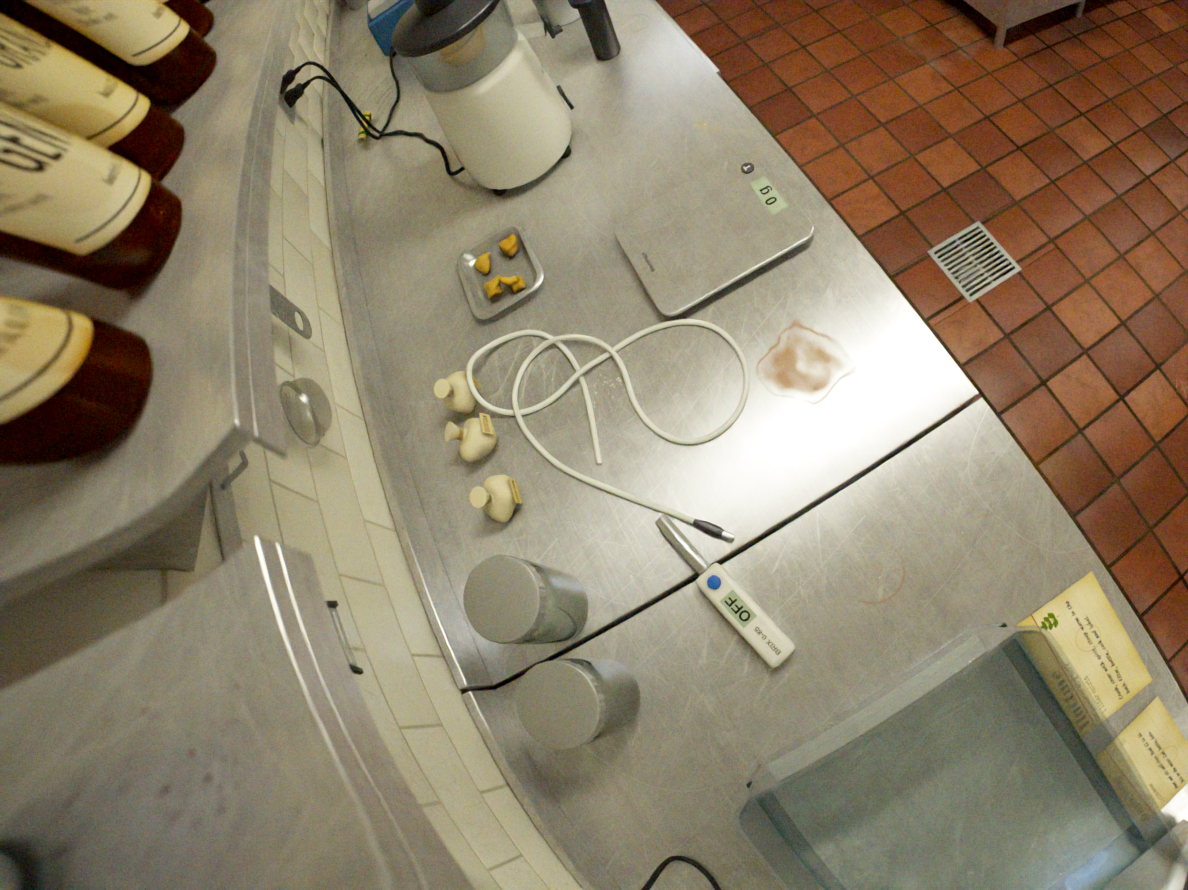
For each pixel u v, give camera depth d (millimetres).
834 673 599
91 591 221
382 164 959
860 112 2066
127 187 183
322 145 928
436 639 586
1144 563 1408
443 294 829
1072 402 1601
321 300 720
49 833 114
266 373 196
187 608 134
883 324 750
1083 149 1936
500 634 518
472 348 789
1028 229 1826
